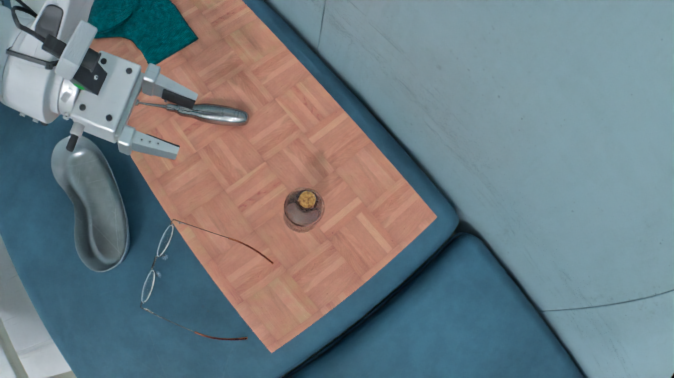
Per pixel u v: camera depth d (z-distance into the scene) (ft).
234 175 1.831
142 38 2.131
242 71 2.069
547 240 1.342
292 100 1.999
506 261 1.708
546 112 1.075
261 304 1.576
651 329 0.786
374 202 1.777
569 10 0.818
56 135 1.906
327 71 2.096
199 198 1.781
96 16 2.127
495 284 1.584
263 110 1.975
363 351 1.482
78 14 1.043
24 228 1.679
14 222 1.688
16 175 1.800
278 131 1.927
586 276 1.173
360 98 2.163
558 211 1.213
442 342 1.477
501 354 1.418
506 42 1.088
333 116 1.963
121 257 1.535
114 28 2.128
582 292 1.226
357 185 1.813
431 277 1.639
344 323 1.554
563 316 1.417
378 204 1.772
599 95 0.848
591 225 1.066
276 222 1.738
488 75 1.238
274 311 1.562
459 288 1.589
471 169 1.615
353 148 1.892
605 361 1.141
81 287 1.575
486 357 1.420
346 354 1.487
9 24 0.987
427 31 1.395
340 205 1.772
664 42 0.571
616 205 0.920
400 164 1.862
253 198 1.785
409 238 1.700
